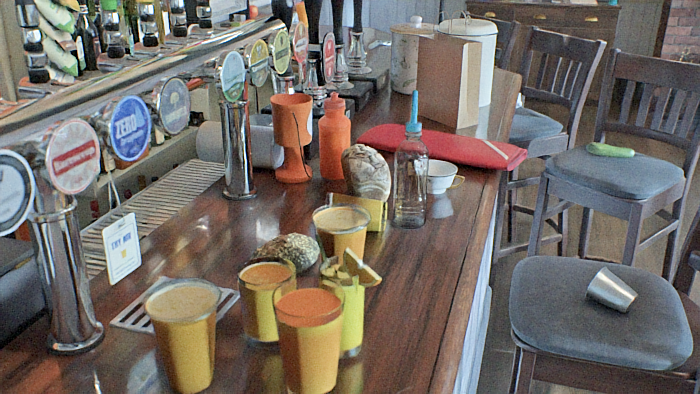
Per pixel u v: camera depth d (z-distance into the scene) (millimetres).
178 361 797
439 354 901
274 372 866
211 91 3565
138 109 854
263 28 1360
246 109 1317
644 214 2213
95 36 2387
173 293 827
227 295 1037
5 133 727
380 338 935
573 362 1436
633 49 6001
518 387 1489
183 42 1333
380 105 2050
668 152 4806
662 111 2508
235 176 1359
